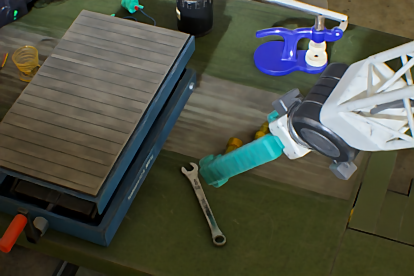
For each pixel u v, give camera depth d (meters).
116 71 1.404
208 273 1.290
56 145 1.299
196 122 1.503
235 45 1.638
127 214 1.371
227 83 1.567
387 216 1.352
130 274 1.319
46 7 1.737
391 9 2.542
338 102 0.849
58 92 1.377
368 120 0.829
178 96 1.493
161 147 1.462
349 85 0.853
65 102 1.359
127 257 1.314
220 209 1.373
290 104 1.066
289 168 1.426
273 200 1.382
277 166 1.429
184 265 1.301
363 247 1.313
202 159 1.341
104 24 1.489
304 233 1.335
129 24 1.485
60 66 1.417
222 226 1.350
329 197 1.382
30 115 1.342
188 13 1.608
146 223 1.358
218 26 1.678
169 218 1.363
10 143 1.304
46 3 1.746
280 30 1.541
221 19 1.692
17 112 1.347
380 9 2.542
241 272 1.290
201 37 1.657
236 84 1.565
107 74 1.402
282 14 1.698
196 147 1.463
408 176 2.099
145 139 1.474
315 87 0.946
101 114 1.340
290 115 1.047
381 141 0.855
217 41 1.647
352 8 2.547
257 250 1.316
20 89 1.573
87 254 1.324
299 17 1.691
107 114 1.338
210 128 1.492
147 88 1.377
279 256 1.307
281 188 1.398
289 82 1.565
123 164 1.296
